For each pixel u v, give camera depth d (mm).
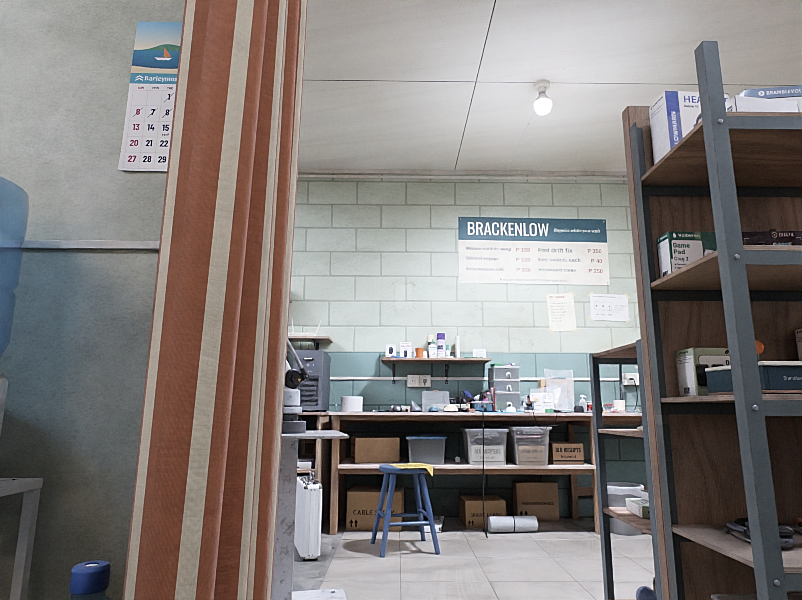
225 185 869
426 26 2764
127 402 1215
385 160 4251
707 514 1438
